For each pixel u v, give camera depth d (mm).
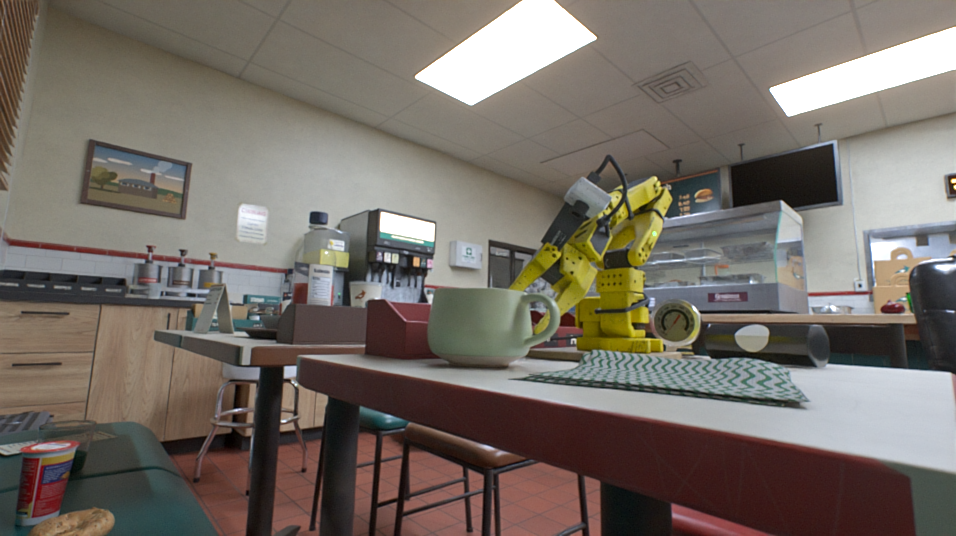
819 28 2656
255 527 1309
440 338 403
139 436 1182
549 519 1778
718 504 164
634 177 5302
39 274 2272
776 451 153
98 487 813
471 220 4950
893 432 174
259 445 1340
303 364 466
